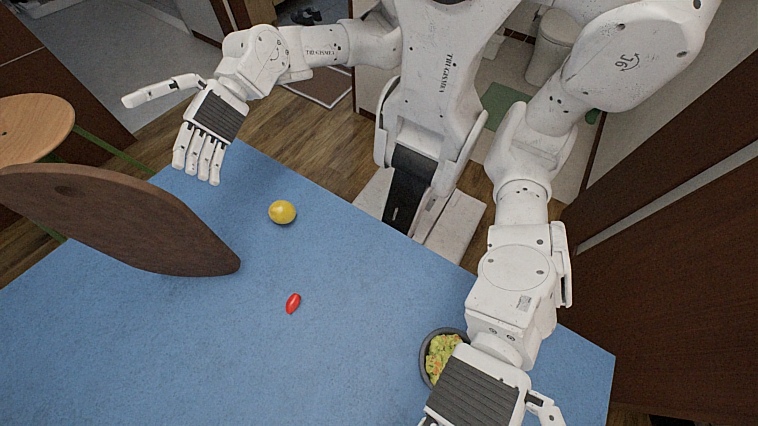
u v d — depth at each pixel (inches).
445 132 21.37
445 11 14.27
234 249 27.10
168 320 23.66
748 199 24.27
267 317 24.04
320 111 80.05
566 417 21.15
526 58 97.35
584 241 48.70
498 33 95.51
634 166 45.07
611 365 23.05
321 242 27.78
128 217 15.79
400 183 30.06
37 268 25.52
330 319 24.13
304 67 22.29
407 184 29.60
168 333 23.15
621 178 46.98
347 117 79.16
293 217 27.73
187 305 24.32
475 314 11.82
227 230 28.10
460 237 44.60
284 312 24.30
